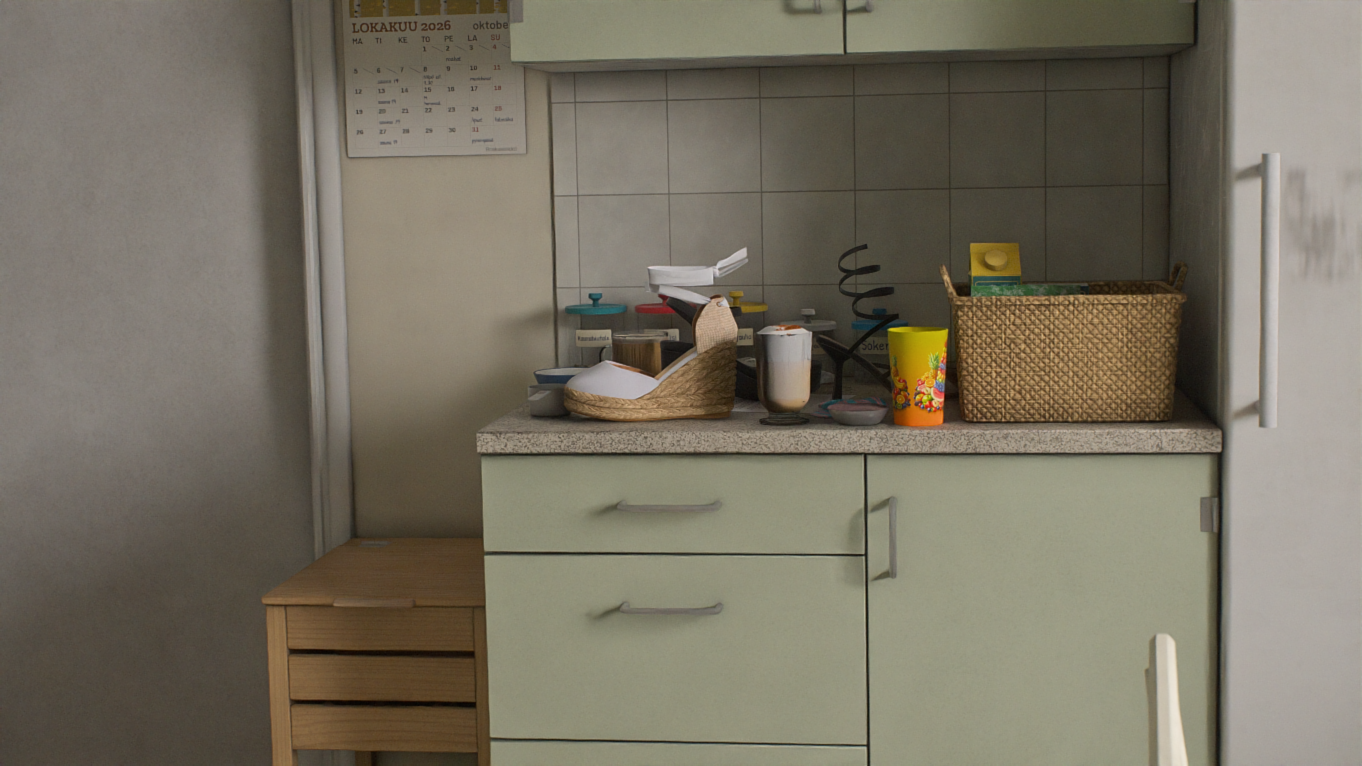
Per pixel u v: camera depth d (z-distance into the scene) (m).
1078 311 2.583
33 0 3.363
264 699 3.451
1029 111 3.111
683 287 3.211
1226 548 2.544
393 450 3.311
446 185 3.249
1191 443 2.532
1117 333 2.581
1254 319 2.505
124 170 3.376
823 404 2.775
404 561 3.119
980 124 3.123
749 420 2.705
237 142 3.346
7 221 3.413
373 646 2.893
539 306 3.252
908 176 3.146
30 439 3.452
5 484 3.467
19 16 3.369
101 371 3.422
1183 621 2.579
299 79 3.247
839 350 2.871
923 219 3.151
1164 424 2.581
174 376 3.406
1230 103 2.483
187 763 3.482
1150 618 2.584
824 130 3.155
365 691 2.902
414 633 2.883
